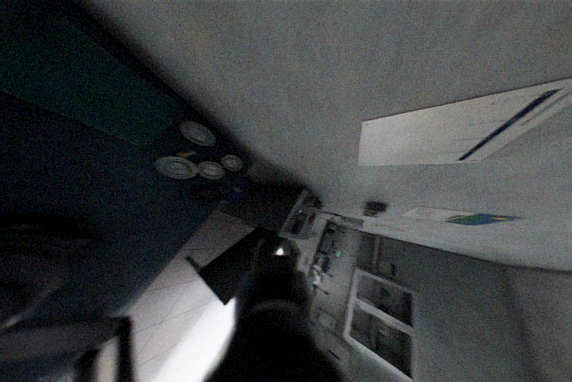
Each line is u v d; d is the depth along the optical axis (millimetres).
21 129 206
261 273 69
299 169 626
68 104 230
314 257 1663
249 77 277
